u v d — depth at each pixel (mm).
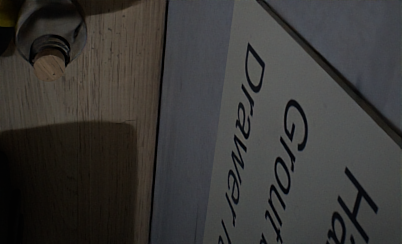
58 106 346
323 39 138
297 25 153
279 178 159
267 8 172
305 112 141
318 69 134
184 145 304
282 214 157
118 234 412
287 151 153
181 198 312
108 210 398
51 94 341
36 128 347
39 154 356
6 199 317
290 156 151
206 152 255
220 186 221
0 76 323
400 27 106
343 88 123
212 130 244
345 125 121
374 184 109
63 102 346
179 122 317
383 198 106
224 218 215
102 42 338
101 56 342
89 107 355
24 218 373
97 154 373
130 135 377
